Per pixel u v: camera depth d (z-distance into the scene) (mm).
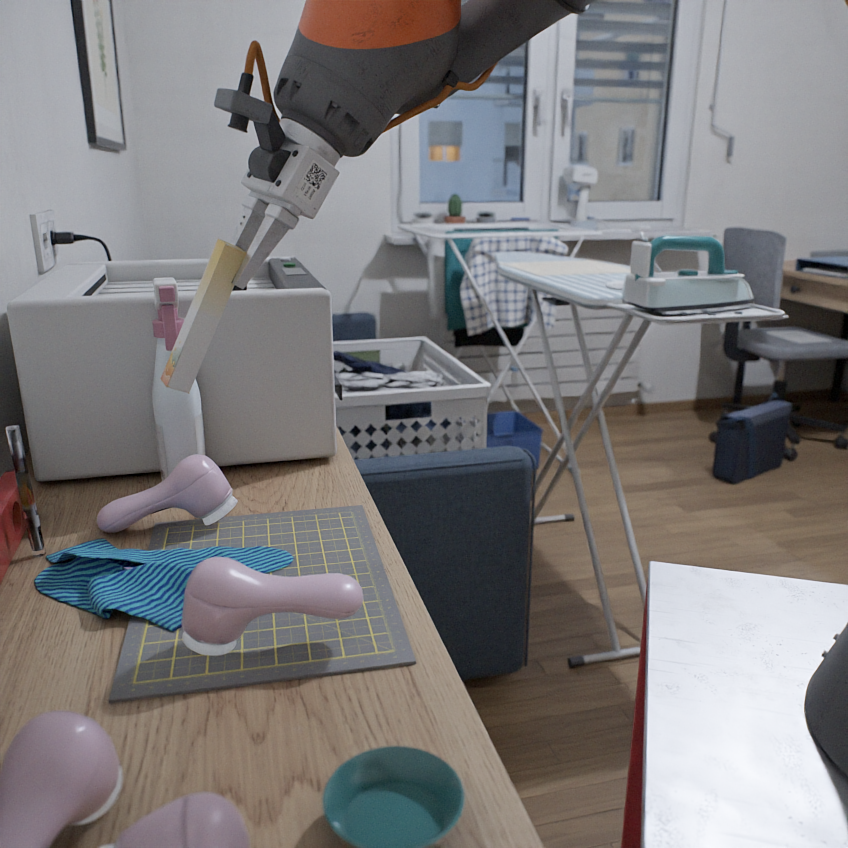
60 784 408
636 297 1569
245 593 583
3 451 952
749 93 3565
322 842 439
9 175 1085
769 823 495
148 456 946
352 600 598
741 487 3028
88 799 422
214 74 2997
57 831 405
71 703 553
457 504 1663
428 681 577
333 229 3283
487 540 1708
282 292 931
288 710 546
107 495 907
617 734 1700
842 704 548
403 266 3404
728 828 491
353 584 609
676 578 792
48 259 1247
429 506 1647
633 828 894
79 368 896
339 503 886
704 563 2441
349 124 677
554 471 3187
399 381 1900
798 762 546
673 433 3650
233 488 927
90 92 1780
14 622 652
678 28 3395
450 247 2860
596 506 2855
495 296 2848
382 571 729
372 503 886
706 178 3637
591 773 1590
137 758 501
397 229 3370
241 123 658
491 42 733
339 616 596
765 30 3494
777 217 3792
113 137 2192
